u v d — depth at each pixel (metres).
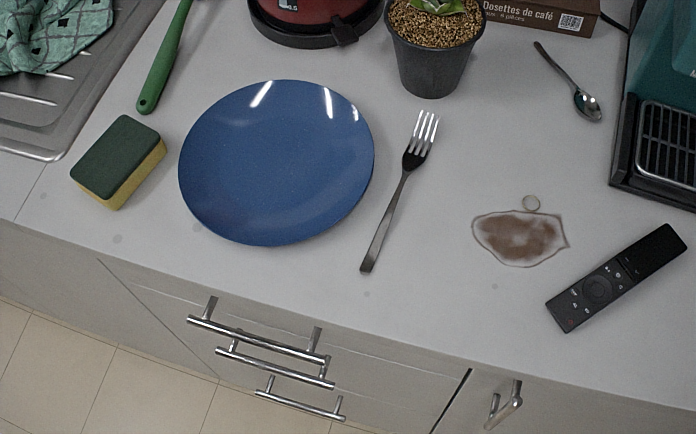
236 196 0.603
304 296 0.552
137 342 1.229
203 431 1.342
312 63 0.696
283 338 0.756
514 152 0.623
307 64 0.695
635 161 0.566
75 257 0.745
